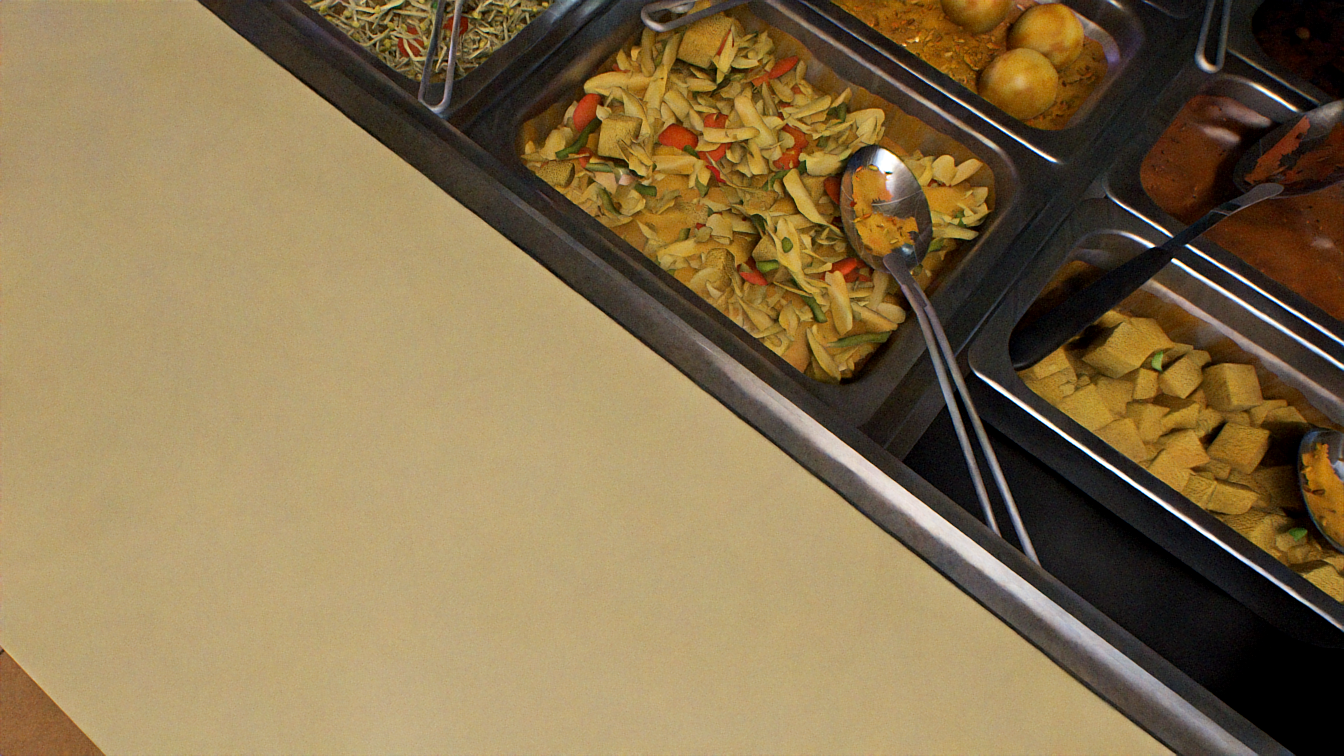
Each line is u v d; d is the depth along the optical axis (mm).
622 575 290
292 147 344
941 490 515
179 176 337
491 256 331
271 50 359
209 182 336
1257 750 280
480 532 293
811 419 313
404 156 344
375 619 282
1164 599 498
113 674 272
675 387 315
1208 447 444
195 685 272
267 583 284
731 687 280
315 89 354
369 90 359
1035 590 296
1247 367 442
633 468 304
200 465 297
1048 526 510
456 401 309
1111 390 445
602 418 310
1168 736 280
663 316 332
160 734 266
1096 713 282
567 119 492
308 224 332
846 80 495
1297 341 430
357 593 284
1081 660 287
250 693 272
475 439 305
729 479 304
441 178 341
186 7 366
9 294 316
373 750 268
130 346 311
